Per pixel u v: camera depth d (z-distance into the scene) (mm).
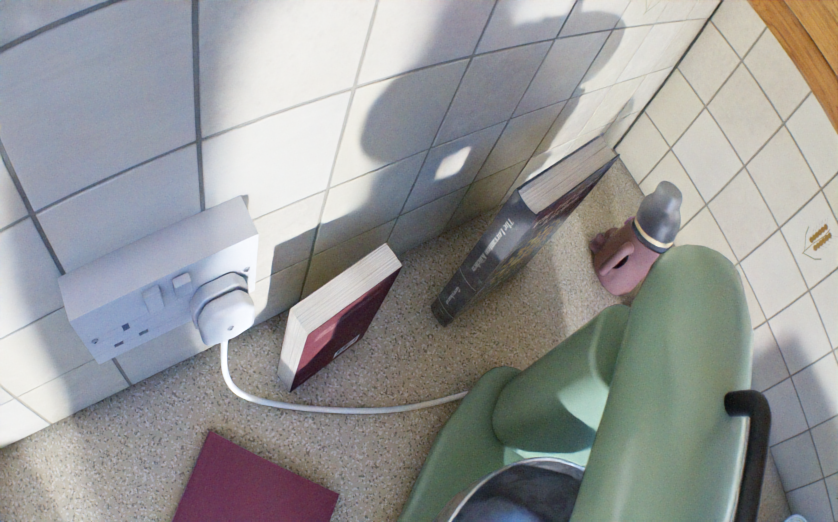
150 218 334
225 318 377
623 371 322
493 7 343
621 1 421
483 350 657
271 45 269
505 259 525
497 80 436
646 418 276
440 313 648
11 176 230
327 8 267
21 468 480
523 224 462
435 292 678
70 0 175
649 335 315
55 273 315
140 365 519
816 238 525
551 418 466
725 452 242
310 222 473
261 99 302
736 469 243
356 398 600
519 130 560
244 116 306
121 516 490
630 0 431
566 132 656
